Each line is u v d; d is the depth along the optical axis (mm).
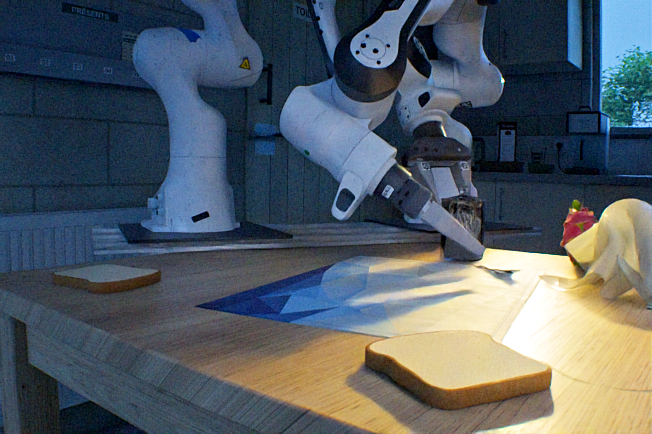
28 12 1547
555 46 2894
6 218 1468
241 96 2257
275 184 2445
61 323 534
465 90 1269
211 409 392
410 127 1029
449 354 400
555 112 3228
